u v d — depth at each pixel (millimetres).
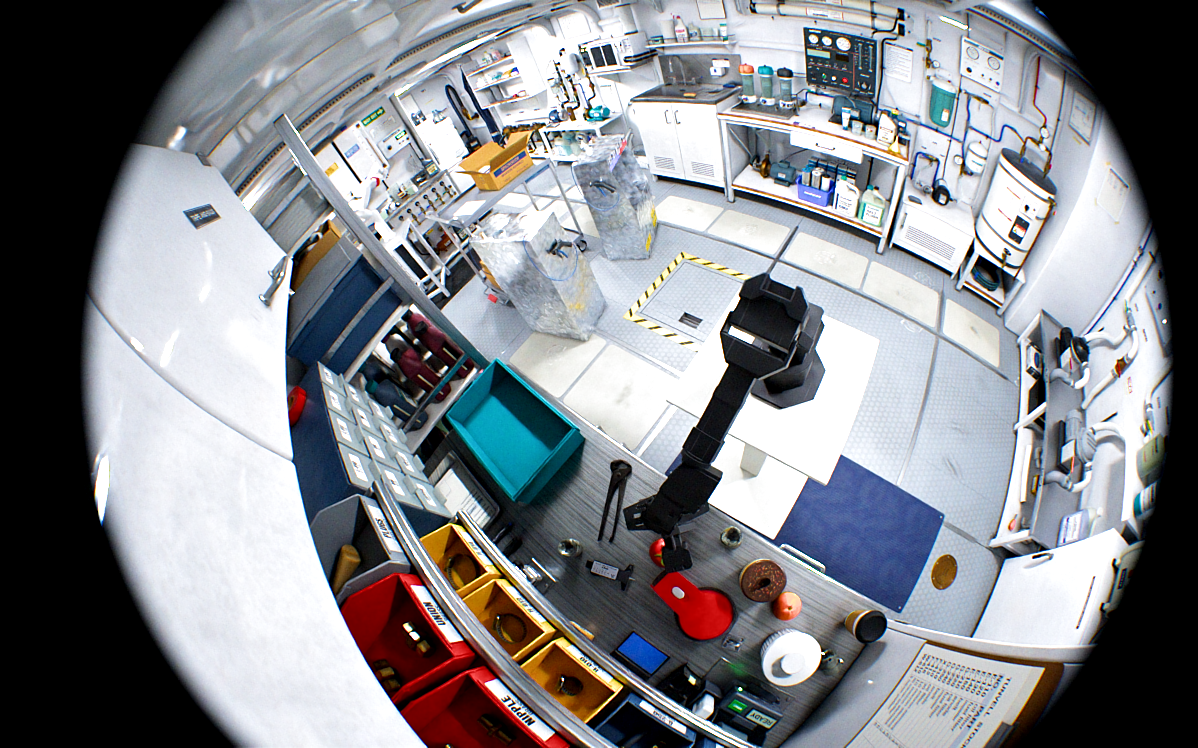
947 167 1391
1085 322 684
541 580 636
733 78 2034
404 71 1501
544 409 898
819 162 2037
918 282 1769
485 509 784
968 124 1002
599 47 2166
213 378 89
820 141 1635
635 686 294
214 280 126
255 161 596
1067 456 578
